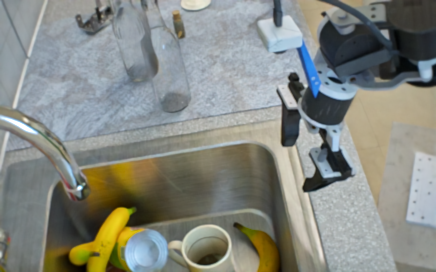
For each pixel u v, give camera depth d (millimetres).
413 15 467
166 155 831
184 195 902
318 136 814
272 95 887
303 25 1020
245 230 887
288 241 736
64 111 934
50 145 463
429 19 456
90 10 1175
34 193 807
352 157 775
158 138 853
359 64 521
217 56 981
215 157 844
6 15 975
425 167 1261
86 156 848
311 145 803
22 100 976
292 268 721
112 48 1049
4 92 927
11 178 837
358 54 523
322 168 569
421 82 523
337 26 508
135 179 863
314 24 2530
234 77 933
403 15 472
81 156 849
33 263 715
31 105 961
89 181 857
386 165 1296
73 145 874
